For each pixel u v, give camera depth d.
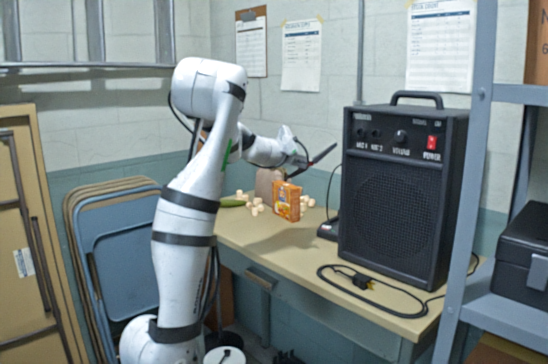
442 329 0.742
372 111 0.924
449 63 1.061
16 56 1.189
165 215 0.533
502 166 1.002
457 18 1.014
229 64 0.557
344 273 0.982
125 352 0.544
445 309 0.730
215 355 1.682
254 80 1.731
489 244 1.066
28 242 1.305
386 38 1.201
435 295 0.892
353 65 1.319
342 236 1.073
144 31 1.687
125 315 1.598
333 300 0.927
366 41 1.259
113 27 1.586
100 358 1.693
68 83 1.507
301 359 1.849
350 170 1.011
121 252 1.570
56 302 1.381
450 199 0.855
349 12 1.285
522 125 0.917
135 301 1.627
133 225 1.594
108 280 1.538
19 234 1.303
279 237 1.252
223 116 0.540
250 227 1.336
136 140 1.771
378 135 0.933
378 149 0.954
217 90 0.536
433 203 0.872
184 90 0.539
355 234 1.040
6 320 1.277
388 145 0.931
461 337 1.126
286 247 1.178
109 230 1.562
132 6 1.622
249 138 0.908
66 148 1.554
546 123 0.893
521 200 0.972
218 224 1.363
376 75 1.258
